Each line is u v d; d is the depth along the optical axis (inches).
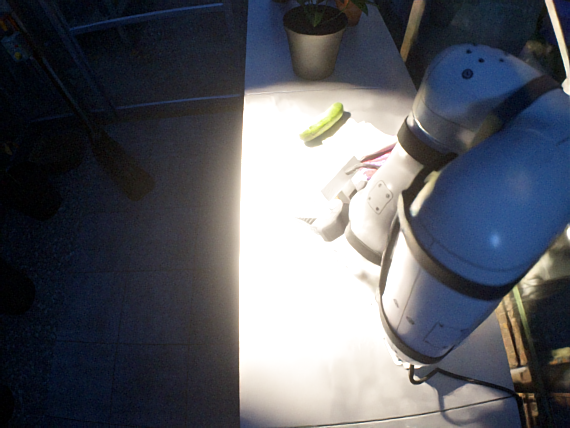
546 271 26.36
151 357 51.57
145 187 67.31
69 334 53.57
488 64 7.71
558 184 5.62
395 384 19.96
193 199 67.30
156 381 49.55
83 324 54.54
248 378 20.65
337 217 19.65
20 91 79.16
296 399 19.86
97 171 72.56
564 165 5.77
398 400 19.43
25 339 52.98
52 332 53.77
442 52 8.91
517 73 7.29
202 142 75.27
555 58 87.11
